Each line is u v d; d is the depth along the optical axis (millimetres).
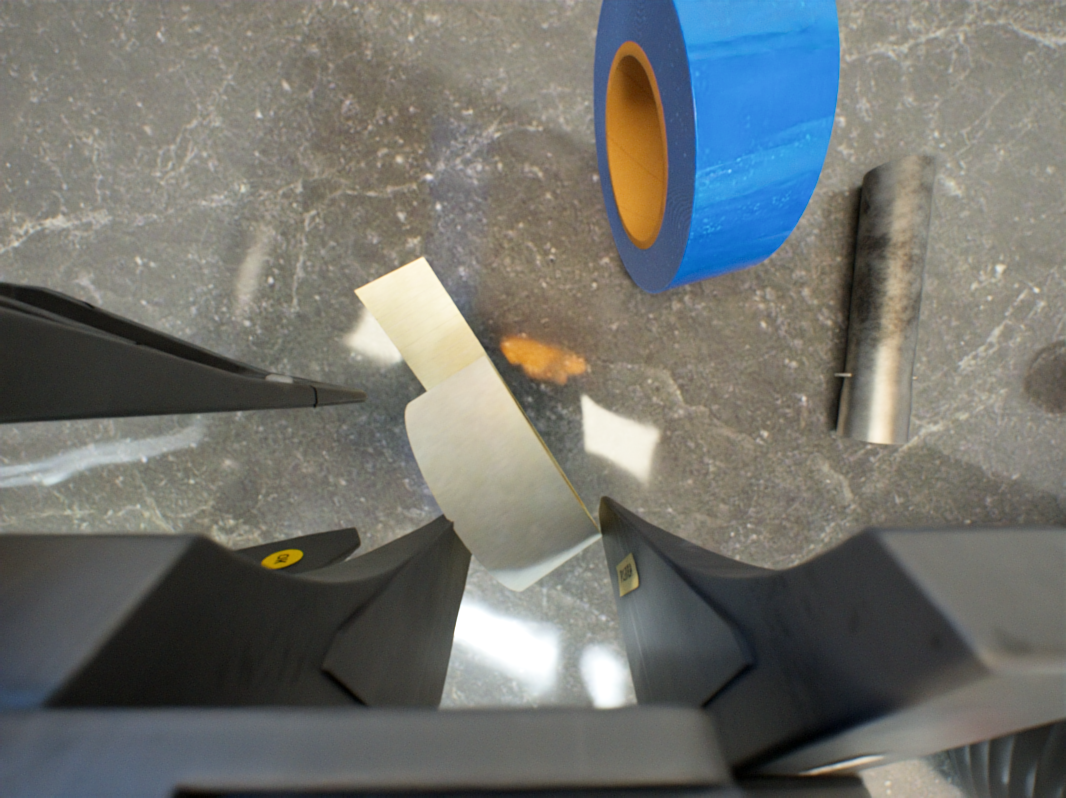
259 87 234
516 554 111
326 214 241
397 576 68
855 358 230
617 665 266
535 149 238
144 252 242
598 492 256
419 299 171
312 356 248
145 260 243
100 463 254
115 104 235
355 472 254
